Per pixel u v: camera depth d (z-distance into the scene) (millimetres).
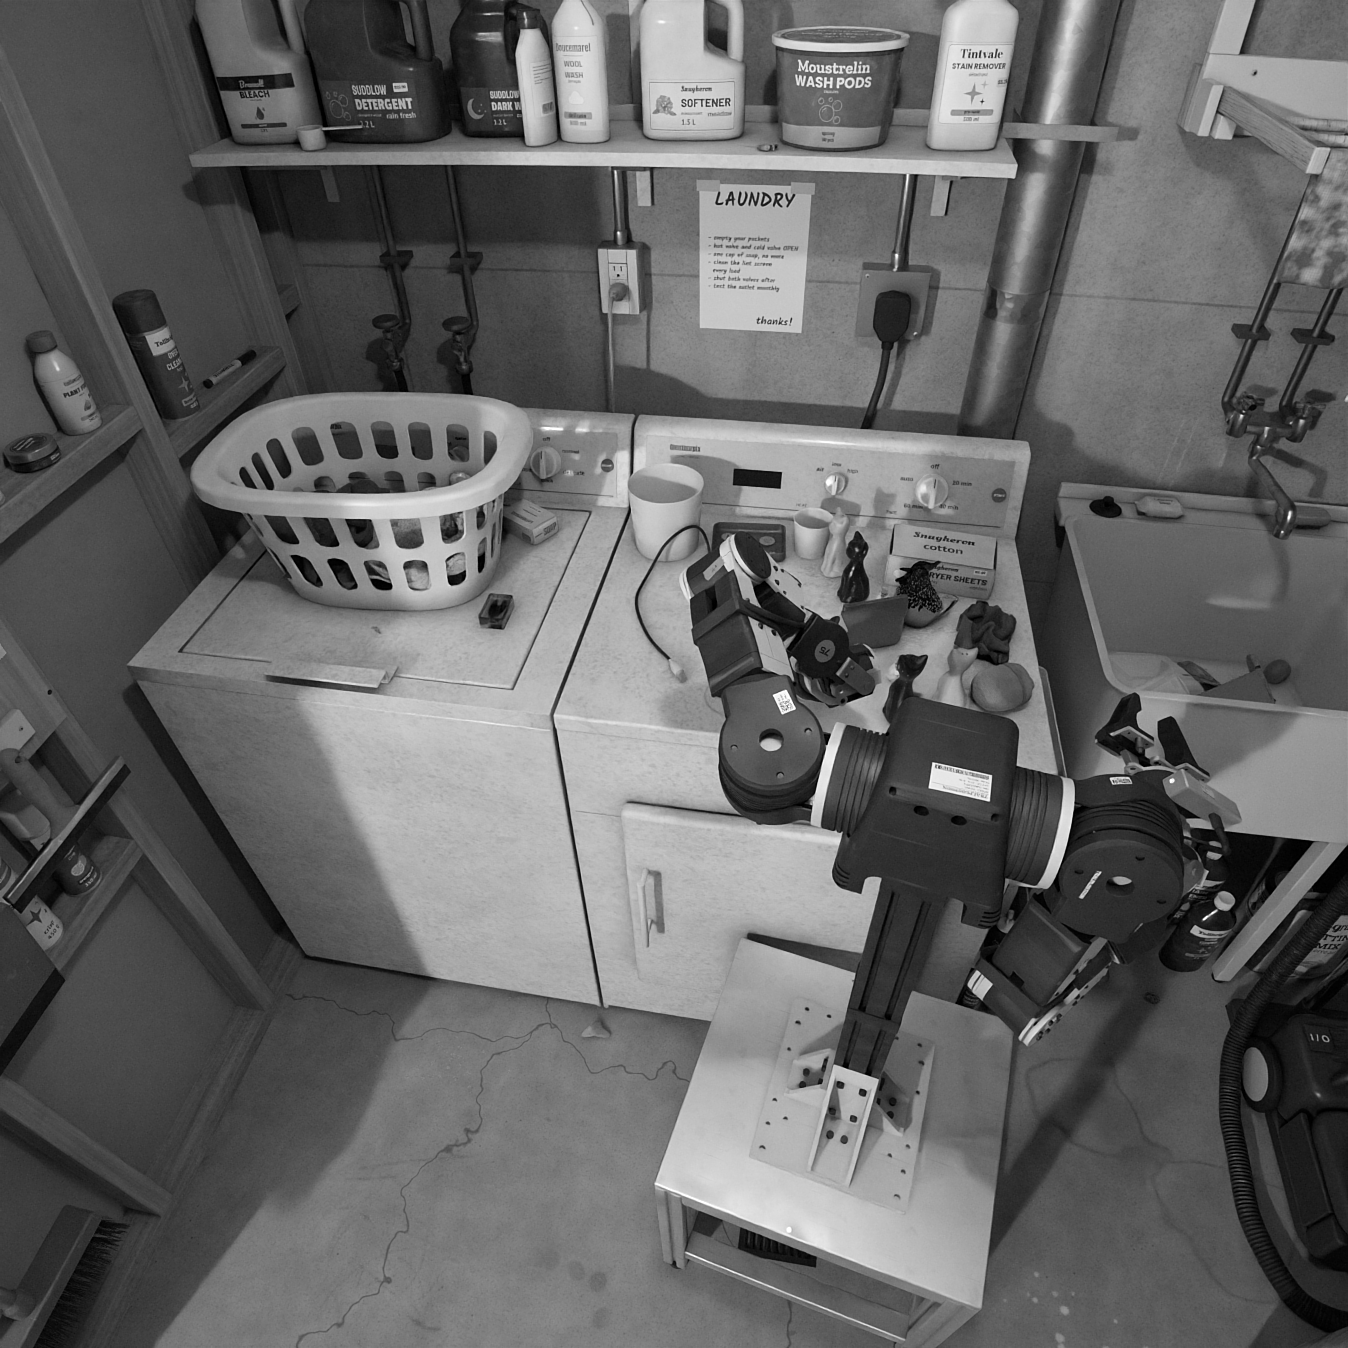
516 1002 1871
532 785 1335
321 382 1806
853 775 753
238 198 1466
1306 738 1311
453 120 1403
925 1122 1230
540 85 1193
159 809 1549
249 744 1396
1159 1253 1490
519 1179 1613
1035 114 1225
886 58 1108
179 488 1414
